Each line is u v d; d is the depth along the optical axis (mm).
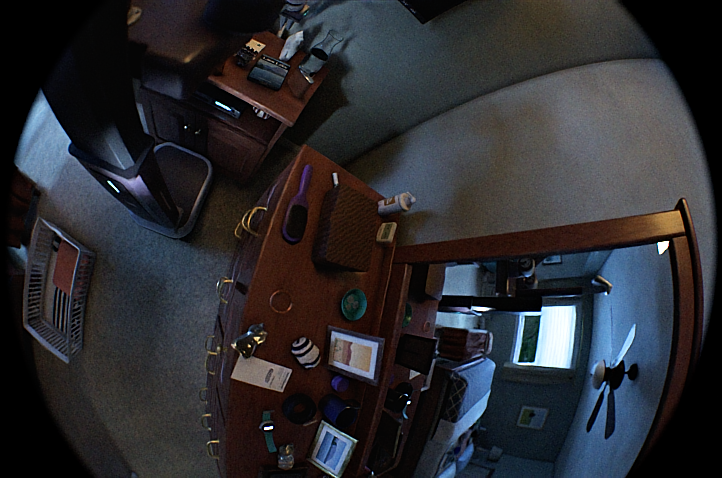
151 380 635
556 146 429
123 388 472
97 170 185
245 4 119
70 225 367
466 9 365
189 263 942
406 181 937
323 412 481
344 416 499
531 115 515
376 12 474
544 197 444
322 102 991
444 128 858
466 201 658
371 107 978
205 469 613
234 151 814
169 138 712
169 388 701
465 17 400
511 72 545
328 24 545
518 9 264
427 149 901
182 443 604
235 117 664
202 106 569
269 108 568
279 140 1336
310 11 481
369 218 608
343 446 429
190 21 109
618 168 250
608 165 279
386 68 734
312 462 417
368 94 899
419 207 820
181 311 872
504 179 564
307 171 556
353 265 553
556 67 398
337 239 527
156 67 110
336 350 535
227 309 675
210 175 861
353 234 563
